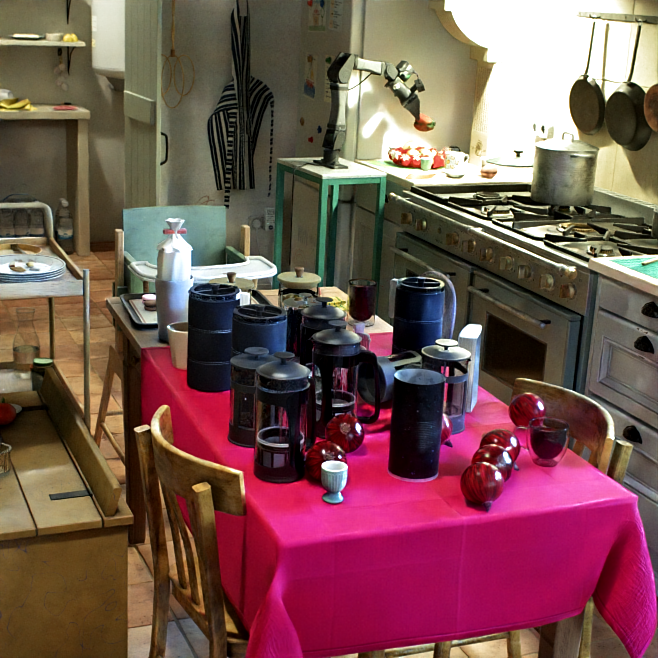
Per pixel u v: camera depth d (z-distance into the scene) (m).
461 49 5.334
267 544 2.048
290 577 2.018
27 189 7.169
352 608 2.082
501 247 3.930
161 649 2.530
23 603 2.688
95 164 7.287
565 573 2.223
